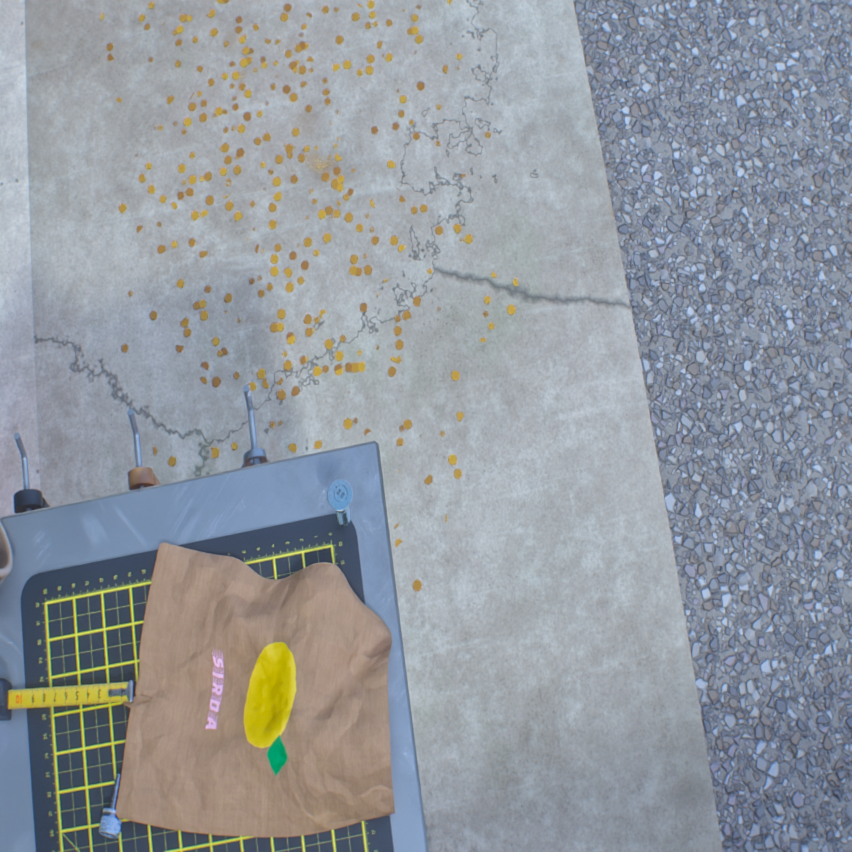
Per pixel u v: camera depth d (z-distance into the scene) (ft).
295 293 7.164
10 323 7.127
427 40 7.587
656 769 6.473
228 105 7.479
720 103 7.475
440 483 6.875
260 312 7.135
